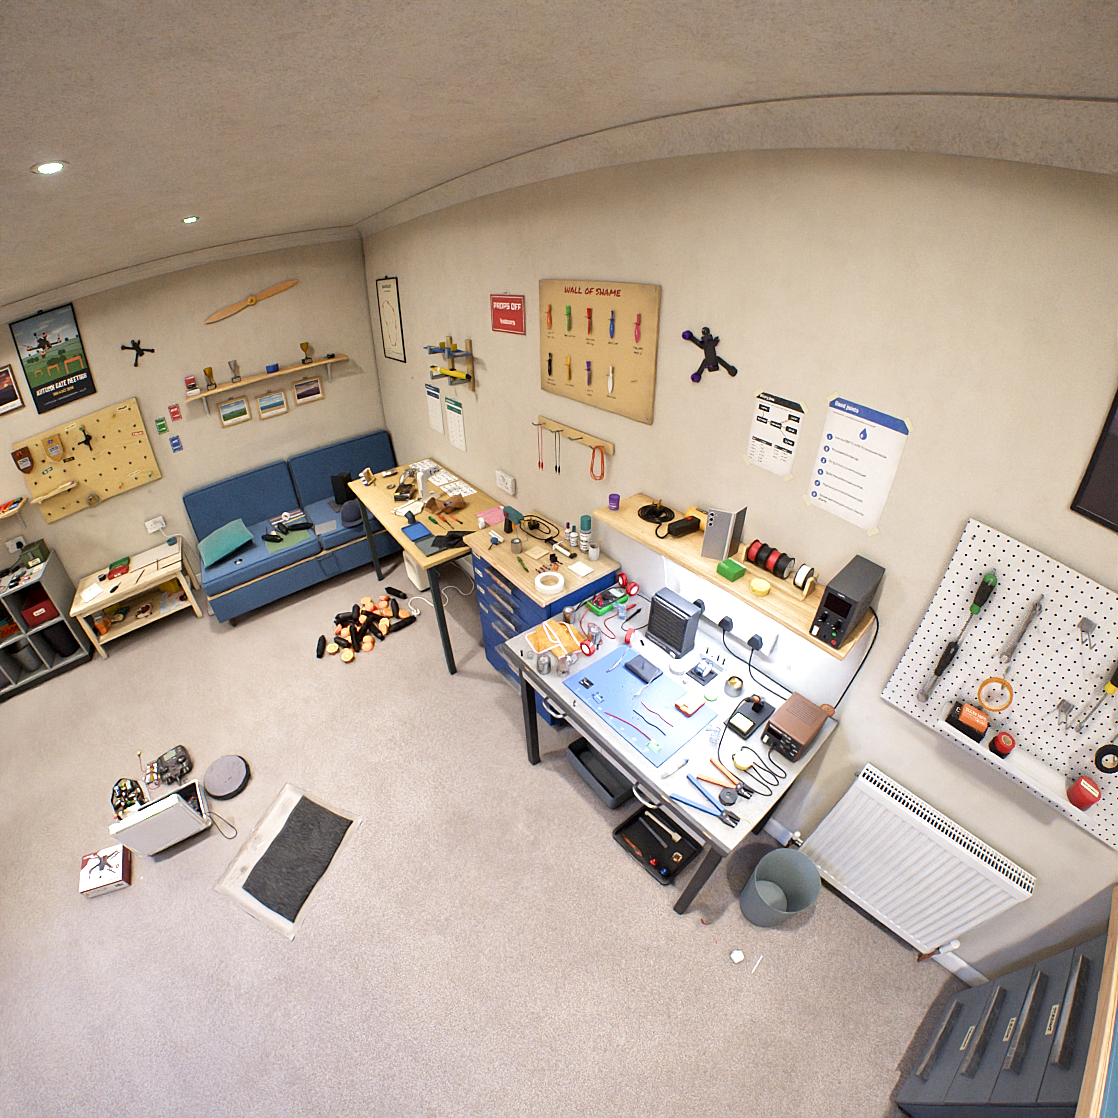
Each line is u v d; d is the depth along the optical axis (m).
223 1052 0.916
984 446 0.776
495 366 2.148
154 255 1.879
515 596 1.970
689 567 1.328
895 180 0.685
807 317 0.995
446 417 2.761
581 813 1.886
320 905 1.467
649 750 1.289
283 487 3.261
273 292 2.686
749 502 1.351
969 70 0.384
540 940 1.431
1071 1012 0.491
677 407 1.431
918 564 0.991
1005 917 0.920
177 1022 0.953
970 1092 0.571
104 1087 0.690
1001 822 0.918
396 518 2.465
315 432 3.383
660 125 0.975
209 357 2.613
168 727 2.089
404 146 1.125
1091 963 0.554
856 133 0.683
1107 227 0.420
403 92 0.717
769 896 1.515
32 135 0.380
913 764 1.138
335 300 3.012
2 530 1.980
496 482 2.487
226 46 0.384
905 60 0.422
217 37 0.356
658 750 1.286
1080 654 0.682
